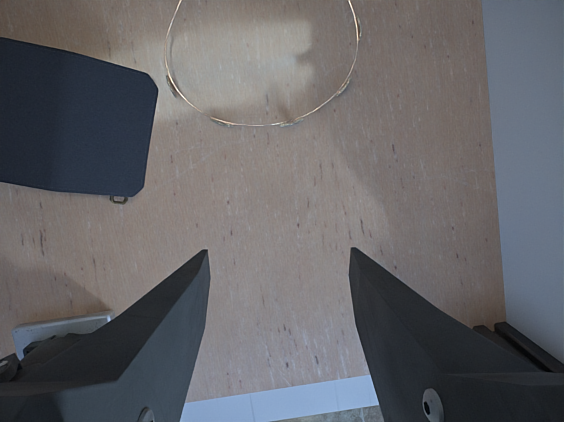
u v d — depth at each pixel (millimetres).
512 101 308
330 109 338
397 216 351
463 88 338
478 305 364
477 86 338
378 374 103
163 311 91
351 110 338
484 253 357
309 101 337
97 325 344
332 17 328
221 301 357
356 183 346
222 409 374
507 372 71
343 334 364
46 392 53
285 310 360
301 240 352
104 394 67
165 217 346
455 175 348
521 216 319
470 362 74
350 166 344
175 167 341
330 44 331
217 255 352
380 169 345
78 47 326
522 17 282
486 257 358
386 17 329
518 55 292
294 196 347
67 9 322
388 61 334
